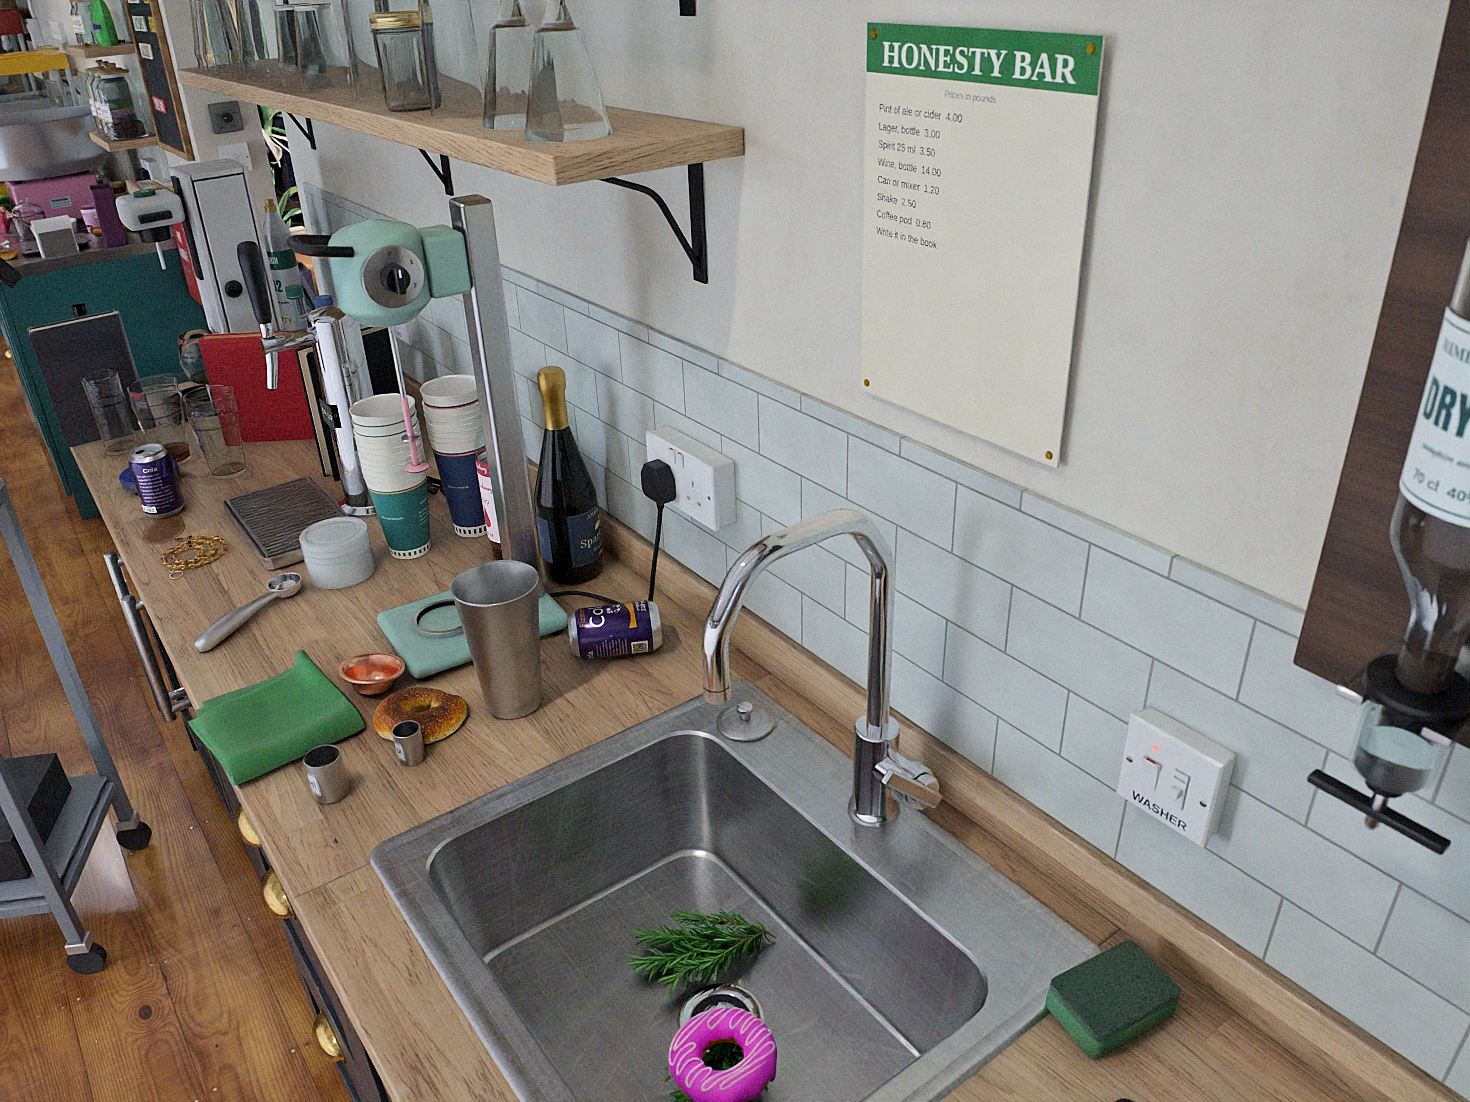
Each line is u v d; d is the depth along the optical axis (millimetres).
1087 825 1010
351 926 1034
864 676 1228
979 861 1077
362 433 1549
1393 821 665
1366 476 676
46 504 4012
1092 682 949
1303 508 745
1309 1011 848
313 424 1881
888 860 1085
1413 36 596
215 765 2128
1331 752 777
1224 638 823
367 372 1720
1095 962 927
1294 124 667
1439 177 587
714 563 1424
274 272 2358
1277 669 793
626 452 1526
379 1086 1259
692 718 1294
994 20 822
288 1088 1889
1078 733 982
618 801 1257
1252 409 754
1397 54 606
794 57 1013
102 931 2210
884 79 918
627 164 1042
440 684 1374
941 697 1127
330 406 1712
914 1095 859
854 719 1251
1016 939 992
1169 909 942
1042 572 956
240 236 2113
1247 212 711
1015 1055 890
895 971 1083
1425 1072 791
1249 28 670
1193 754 850
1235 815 865
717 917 1249
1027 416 910
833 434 1135
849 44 952
